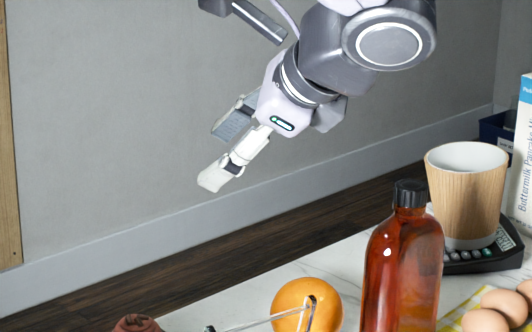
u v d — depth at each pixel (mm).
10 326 2782
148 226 3127
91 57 2811
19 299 2853
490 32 4191
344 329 1082
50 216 2869
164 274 3103
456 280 1191
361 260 1236
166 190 3159
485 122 4123
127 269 3116
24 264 2841
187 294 2988
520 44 4174
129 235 3082
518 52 4192
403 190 908
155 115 3039
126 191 3044
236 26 3166
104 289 3002
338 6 570
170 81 3041
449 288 1172
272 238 3359
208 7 648
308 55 618
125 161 3008
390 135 3898
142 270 3124
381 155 3868
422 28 574
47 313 2858
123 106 2942
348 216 3537
